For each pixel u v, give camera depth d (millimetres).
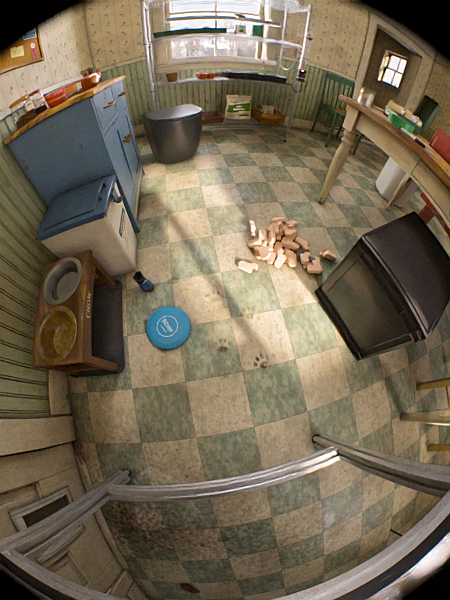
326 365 813
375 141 542
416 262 523
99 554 342
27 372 515
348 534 474
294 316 892
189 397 765
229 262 984
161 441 696
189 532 534
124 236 803
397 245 543
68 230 586
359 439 685
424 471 182
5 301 455
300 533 518
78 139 470
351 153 1606
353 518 517
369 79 1255
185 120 919
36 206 609
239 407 755
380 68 854
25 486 284
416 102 818
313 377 796
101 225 625
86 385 760
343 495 583
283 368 810
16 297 515
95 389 757
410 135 348
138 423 718
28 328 568
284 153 1429
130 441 688
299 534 516
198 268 970
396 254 527
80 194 614
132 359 812
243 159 1350
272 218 1069
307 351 836
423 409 703
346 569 331
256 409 752
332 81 1043
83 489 556
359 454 398
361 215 1173
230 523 559
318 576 346
